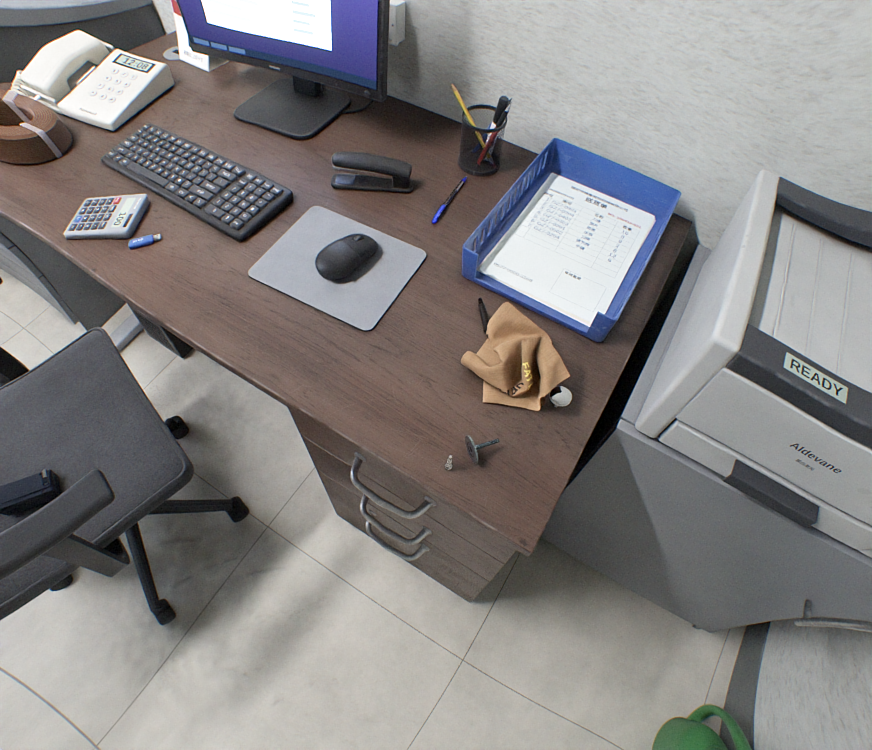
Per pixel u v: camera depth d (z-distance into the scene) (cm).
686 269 92.6
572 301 78.9
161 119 101.4
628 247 85.7
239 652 114.7
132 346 157.5
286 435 144.7
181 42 112.4
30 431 91.5
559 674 116.2
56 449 90.0
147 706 106.4
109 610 116.3
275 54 89.7
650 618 123.6
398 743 106.5
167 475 90.3
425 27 90.6
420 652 117.7
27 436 90.9
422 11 88.0
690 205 89.7
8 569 61.0
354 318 75.3
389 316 76.4
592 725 109.7
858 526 59.1
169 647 113.4
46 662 110.5
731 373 54.4
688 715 110.9
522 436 67.1
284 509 133.8
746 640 118.2
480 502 62.2
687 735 99.2
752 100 69.7
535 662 117.6
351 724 108.1
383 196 90.2
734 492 69.0
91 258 79.8
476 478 63.7
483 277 80.9
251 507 133.5
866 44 62.0
